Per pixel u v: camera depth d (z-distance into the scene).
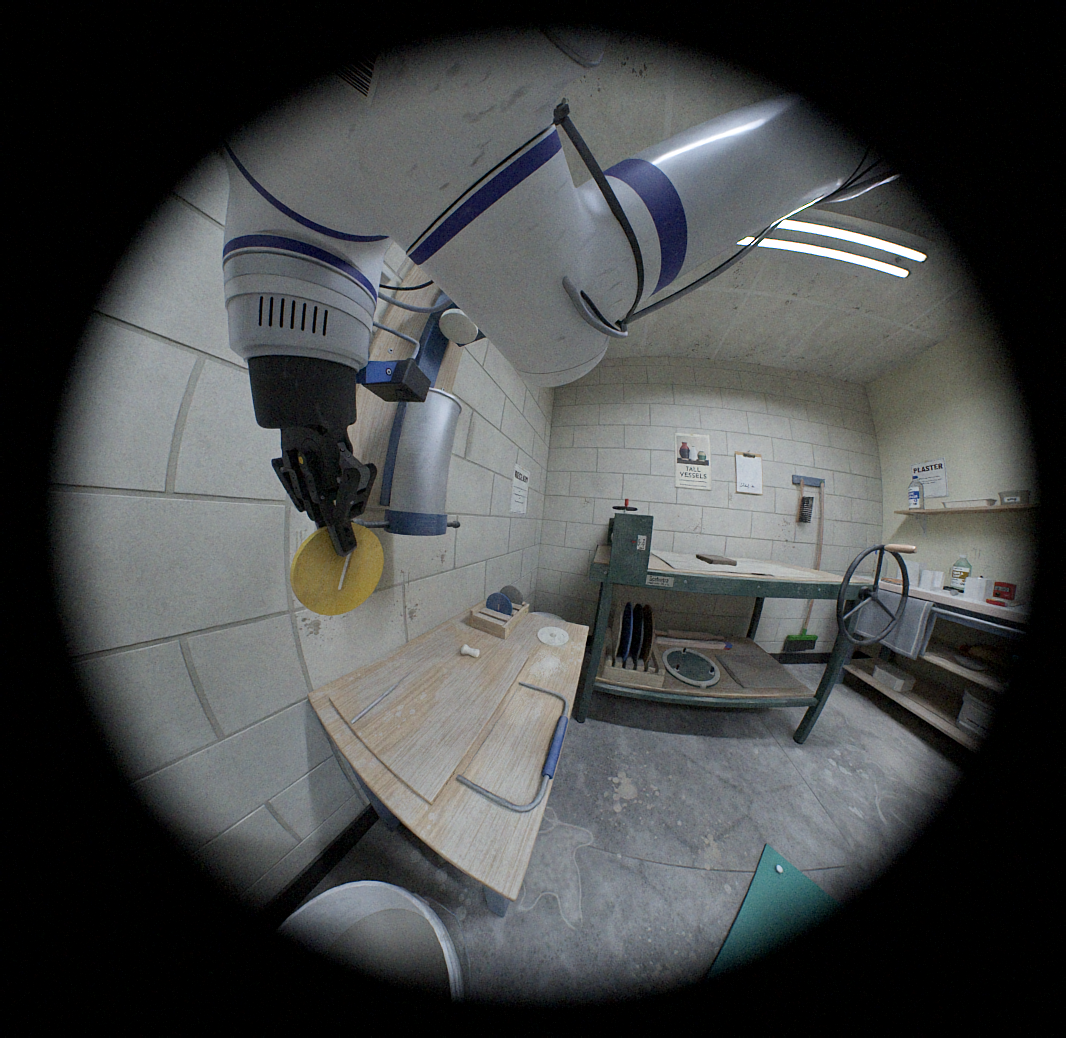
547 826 0.269
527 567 1.292
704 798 0.279
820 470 0.797
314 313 0.053
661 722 0.638
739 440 1.037
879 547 0.261
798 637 0.763
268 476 0.169
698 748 0.469
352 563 0.159
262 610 0.156
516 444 0.986
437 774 0.145
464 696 0.292
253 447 0.144
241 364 0.102
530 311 0.084
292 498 0.114
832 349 0.532
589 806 0.326
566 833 0.249
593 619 1.343
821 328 0.474
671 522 1.200
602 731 0.628
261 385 0.054
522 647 0.497
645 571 0.612
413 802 0.107
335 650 0.258
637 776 0.411
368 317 0.085
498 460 0.838
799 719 0.413
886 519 0.531
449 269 0.057
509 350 0.120
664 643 0.945
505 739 0.225
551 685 0.362
